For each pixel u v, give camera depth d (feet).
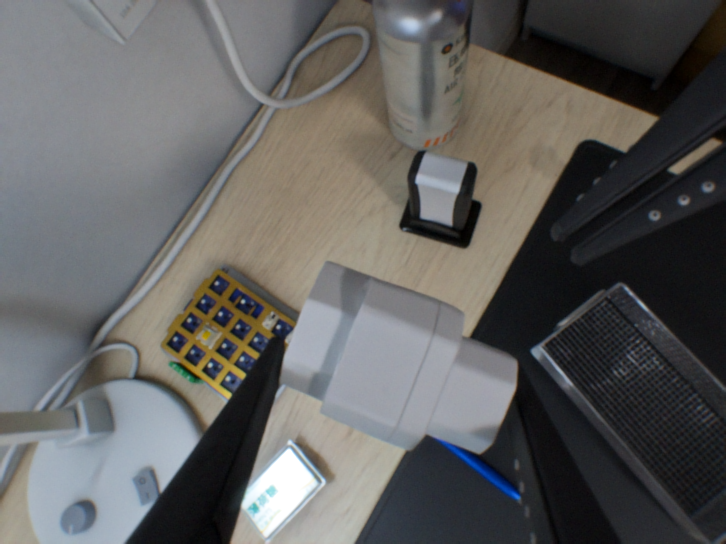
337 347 0.437
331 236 1.356
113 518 1.166
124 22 0.907
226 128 1.485
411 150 1.393
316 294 0.441
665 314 1.172
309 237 1.364
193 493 0.337
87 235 1.217
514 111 1.381
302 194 1.404
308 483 1.134
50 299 1.214
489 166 1.346
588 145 1.317
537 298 1.225
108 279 1.360
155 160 1.293
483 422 0.412
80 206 1.155
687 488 1.068
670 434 1.096
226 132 1.494
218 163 1.535
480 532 1.102
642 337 1.159
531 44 4.201
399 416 0.410
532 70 1.408
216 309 1.270
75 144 1.062
